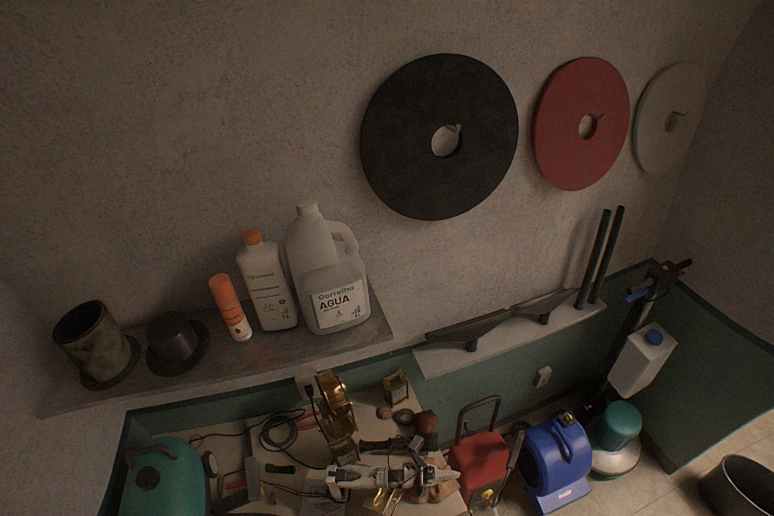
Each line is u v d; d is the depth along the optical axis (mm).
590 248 1321
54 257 710
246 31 617
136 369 761
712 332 1261
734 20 933
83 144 613
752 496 1422
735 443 1660
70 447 762
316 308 788
